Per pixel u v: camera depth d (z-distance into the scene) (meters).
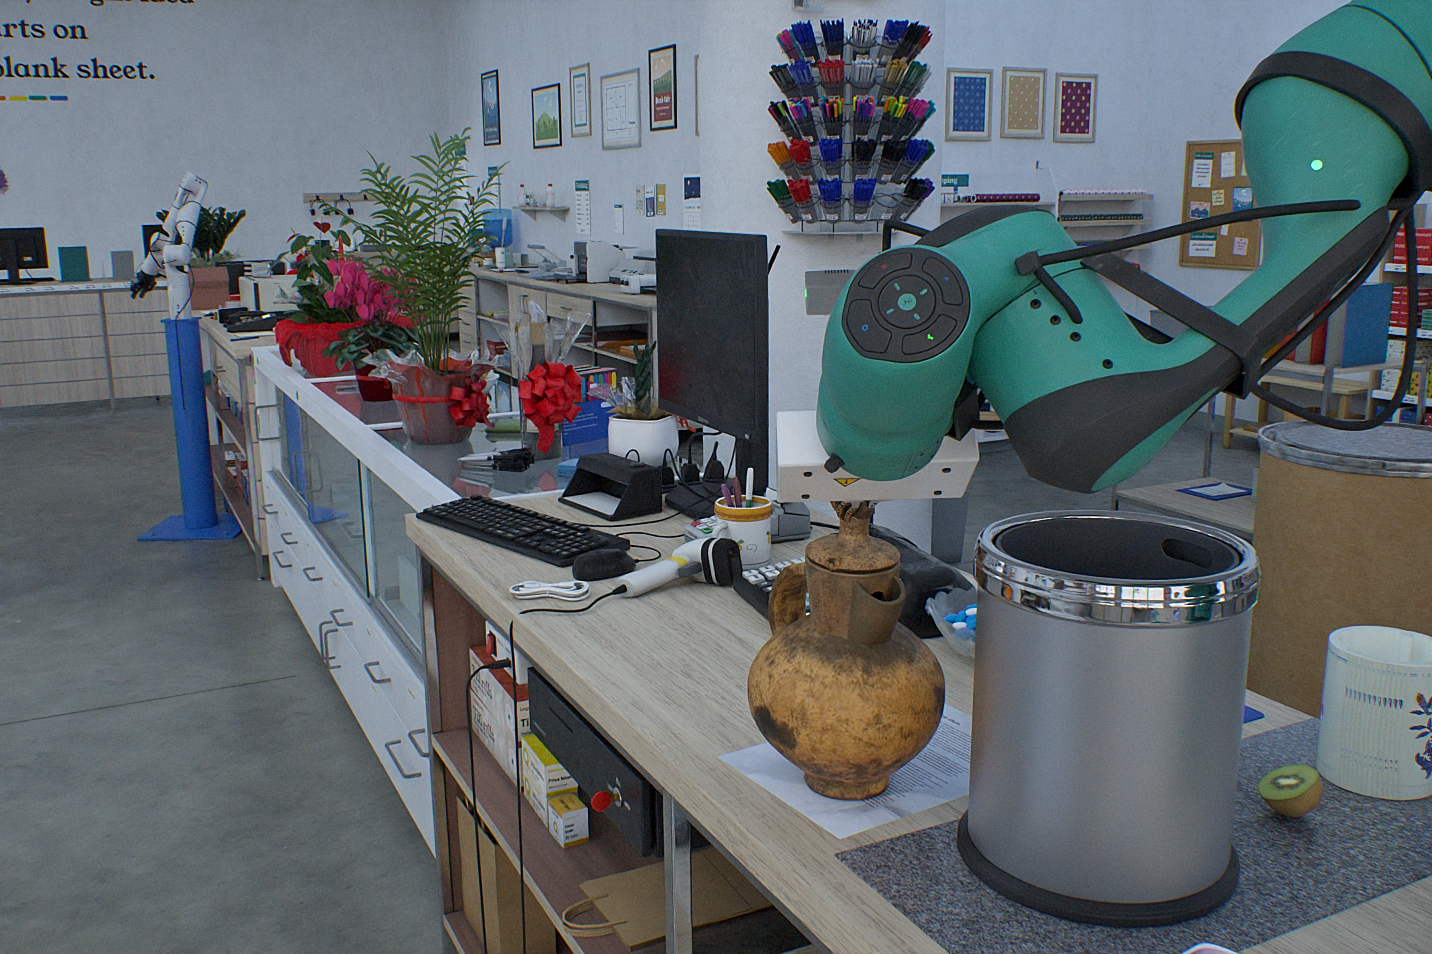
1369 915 1.030
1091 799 1.009
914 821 1.200
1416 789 1.215
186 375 5.748
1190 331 0.732
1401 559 2.970
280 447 4.946
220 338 5.382
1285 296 0.723
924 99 4.416
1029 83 7.785
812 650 1.202
